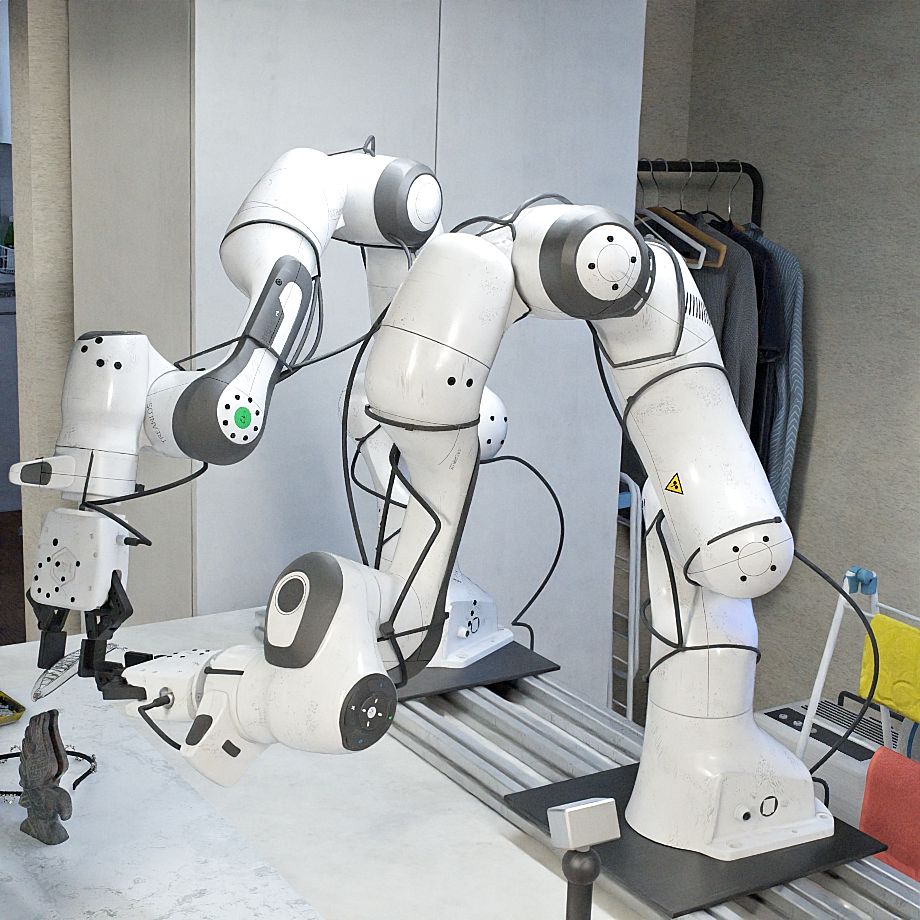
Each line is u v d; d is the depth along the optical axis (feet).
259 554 8.290
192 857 5.366
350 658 4.428
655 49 11.421
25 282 9.451
